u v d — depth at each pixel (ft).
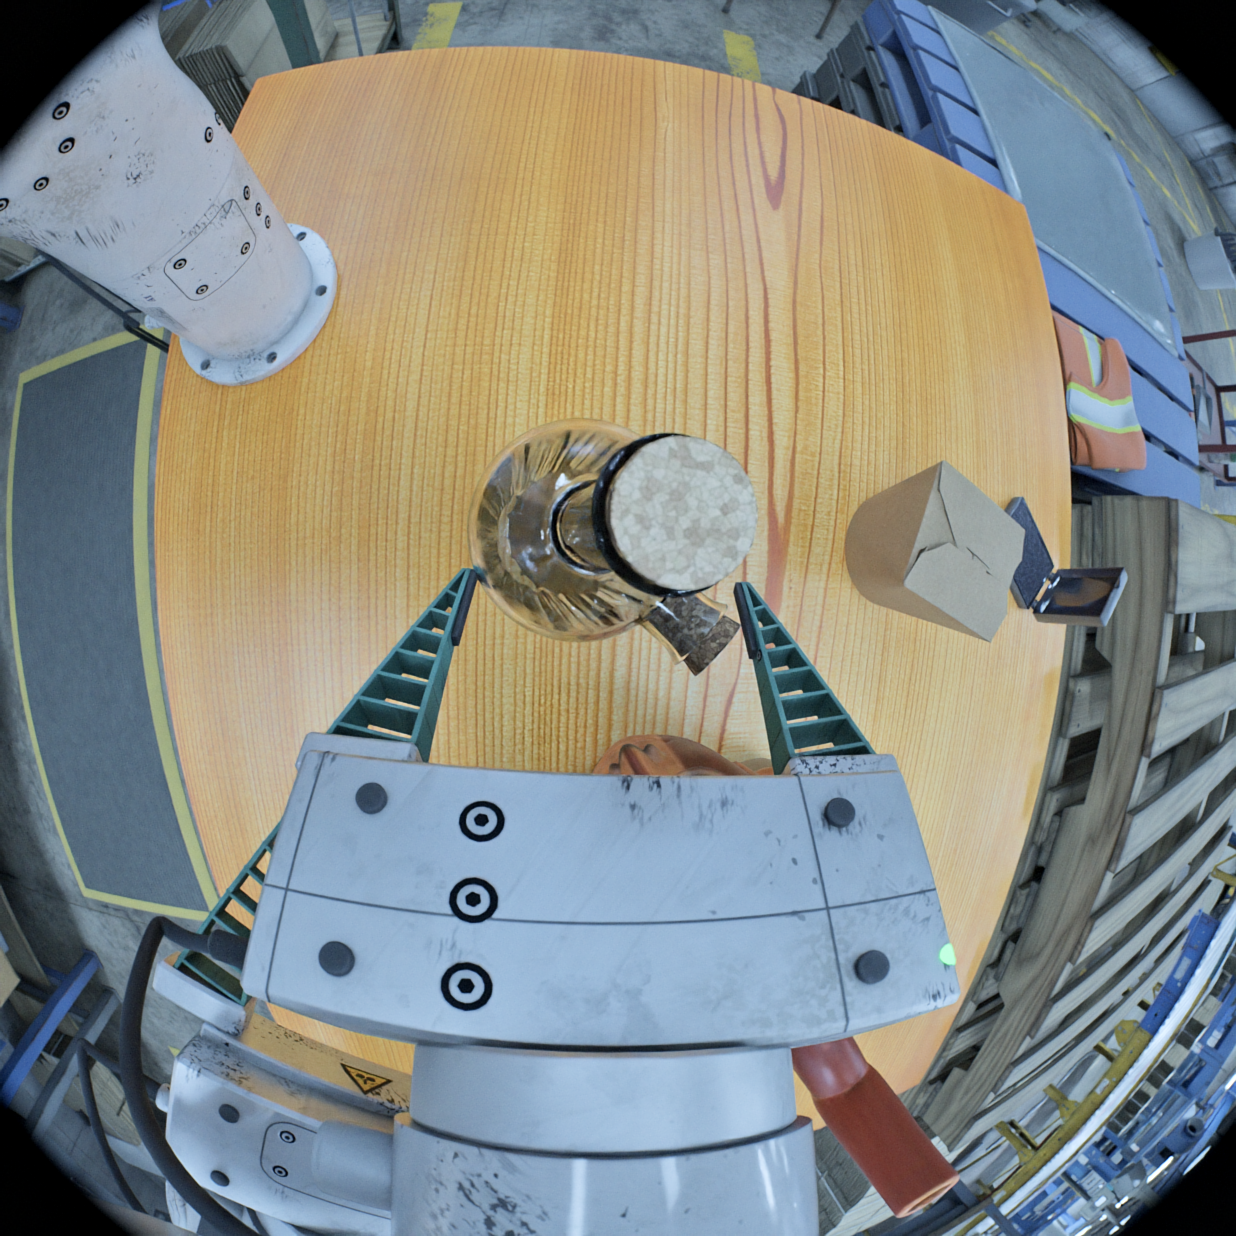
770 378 1.188
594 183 1.023
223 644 1.007
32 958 2.275
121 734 2.998
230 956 0.264
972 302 1.290
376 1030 0.211
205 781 1.031
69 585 2.727
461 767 0.322
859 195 1.162
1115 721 1.660
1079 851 1.765
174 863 3.217
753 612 0.568
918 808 1.487
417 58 0.834
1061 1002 1.679
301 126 0.813
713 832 0.302
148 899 3.169
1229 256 4.259
